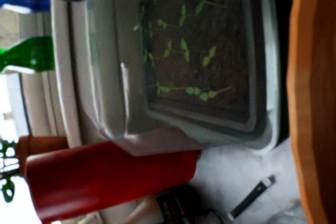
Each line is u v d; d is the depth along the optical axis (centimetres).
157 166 21.4
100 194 18.4
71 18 33.9
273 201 20.2
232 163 25.8
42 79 46.2
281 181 19.1
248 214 24.0
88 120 38.1
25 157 32.3
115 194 19.3
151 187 21.4
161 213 32.4
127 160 20.3
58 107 47.7
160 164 21.6
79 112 37.1
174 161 22.3
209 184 31.3
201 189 33.7
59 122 48.2
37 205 15.6
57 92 47.2
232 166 25.9
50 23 43.9
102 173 18.8
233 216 25.8
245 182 24.0
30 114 46.6
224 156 27.1
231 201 26.9
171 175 22.3
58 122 48.1
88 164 18.8
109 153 20.3
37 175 16.5
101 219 39.3
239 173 24.8
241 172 24.5
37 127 46.9
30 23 42.7
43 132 47.7
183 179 23.6
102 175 18.8
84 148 20.6
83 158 19.2
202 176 32.8
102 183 18.6
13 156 34.4
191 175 23.9
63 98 32.9
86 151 20.1
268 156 20.4
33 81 45.1
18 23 42.1
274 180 19.9
